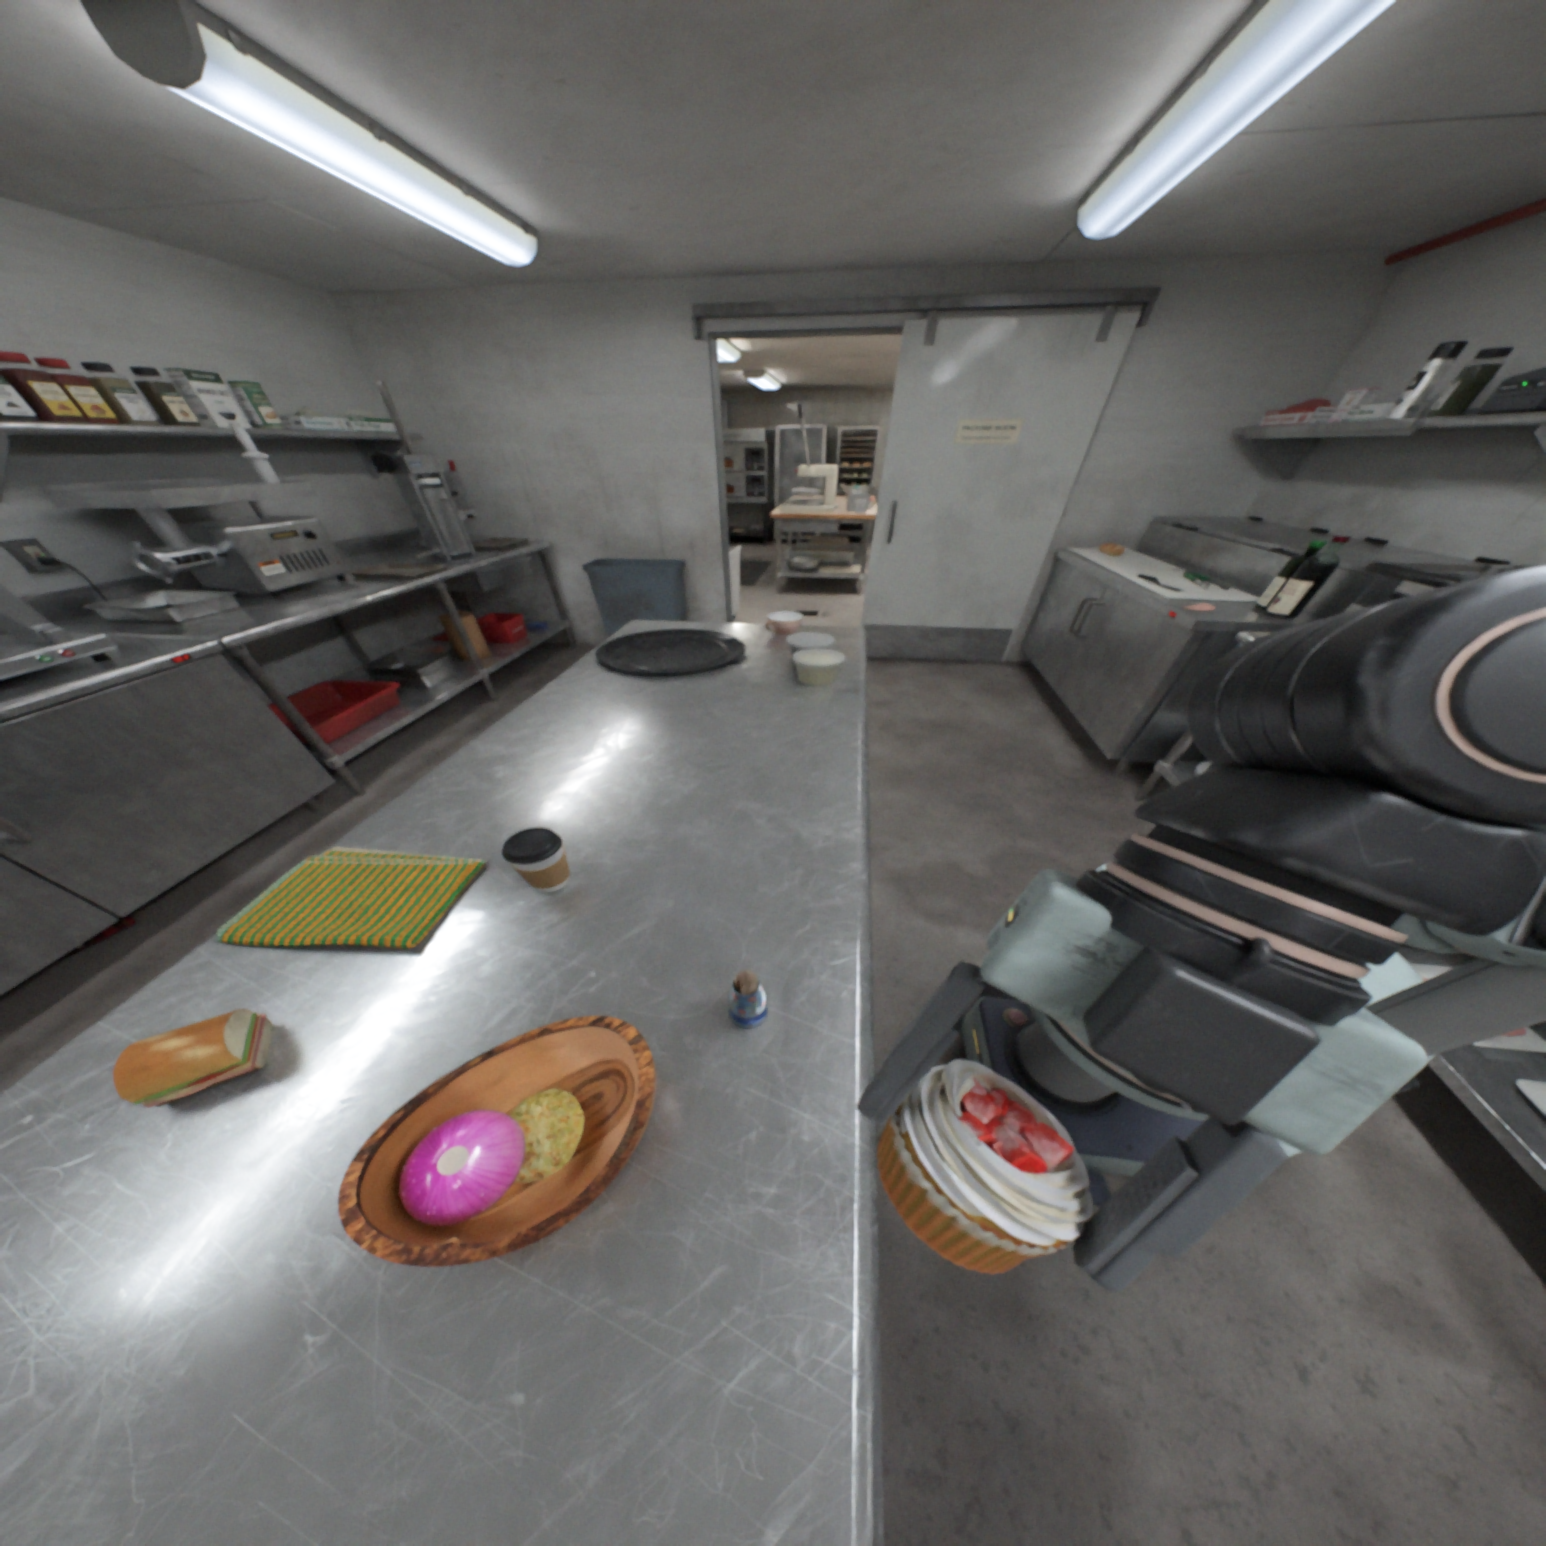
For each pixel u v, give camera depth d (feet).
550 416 9.015
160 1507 0.909
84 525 5.842
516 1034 1.641
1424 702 0.366
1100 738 7.192
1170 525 8.266
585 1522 0.895
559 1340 1.077
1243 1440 2.441
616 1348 1.068
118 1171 1.333
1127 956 0.476
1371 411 6.033
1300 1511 2.278
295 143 3.627
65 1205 1.273
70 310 5.562
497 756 3.125
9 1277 1.163
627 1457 0.952
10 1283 1.154
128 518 6.190
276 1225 1.239
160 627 5.430
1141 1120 3.010
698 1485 0.926
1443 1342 2.705
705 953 1.901
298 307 7.747
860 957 1.886
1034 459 8.448
